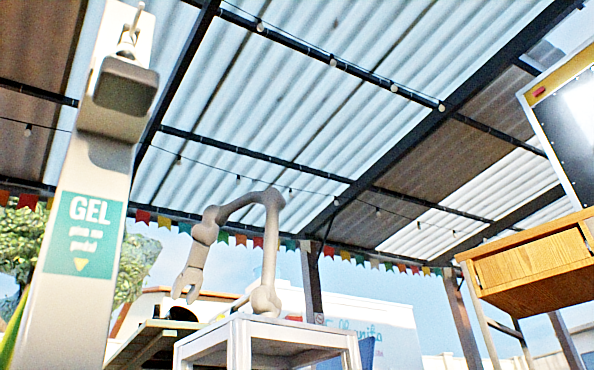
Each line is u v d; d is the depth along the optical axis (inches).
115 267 24.77
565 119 105.77
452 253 234.89
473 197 201.35
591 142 99.32
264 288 51.20
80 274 23.53
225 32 117.29
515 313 74.16
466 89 136.38
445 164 177.75
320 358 52.45
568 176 101.92
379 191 183.75
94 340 22.26
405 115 152.79
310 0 113.96
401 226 217.07
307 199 186.97
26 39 113.51
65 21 111.05
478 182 192.18
